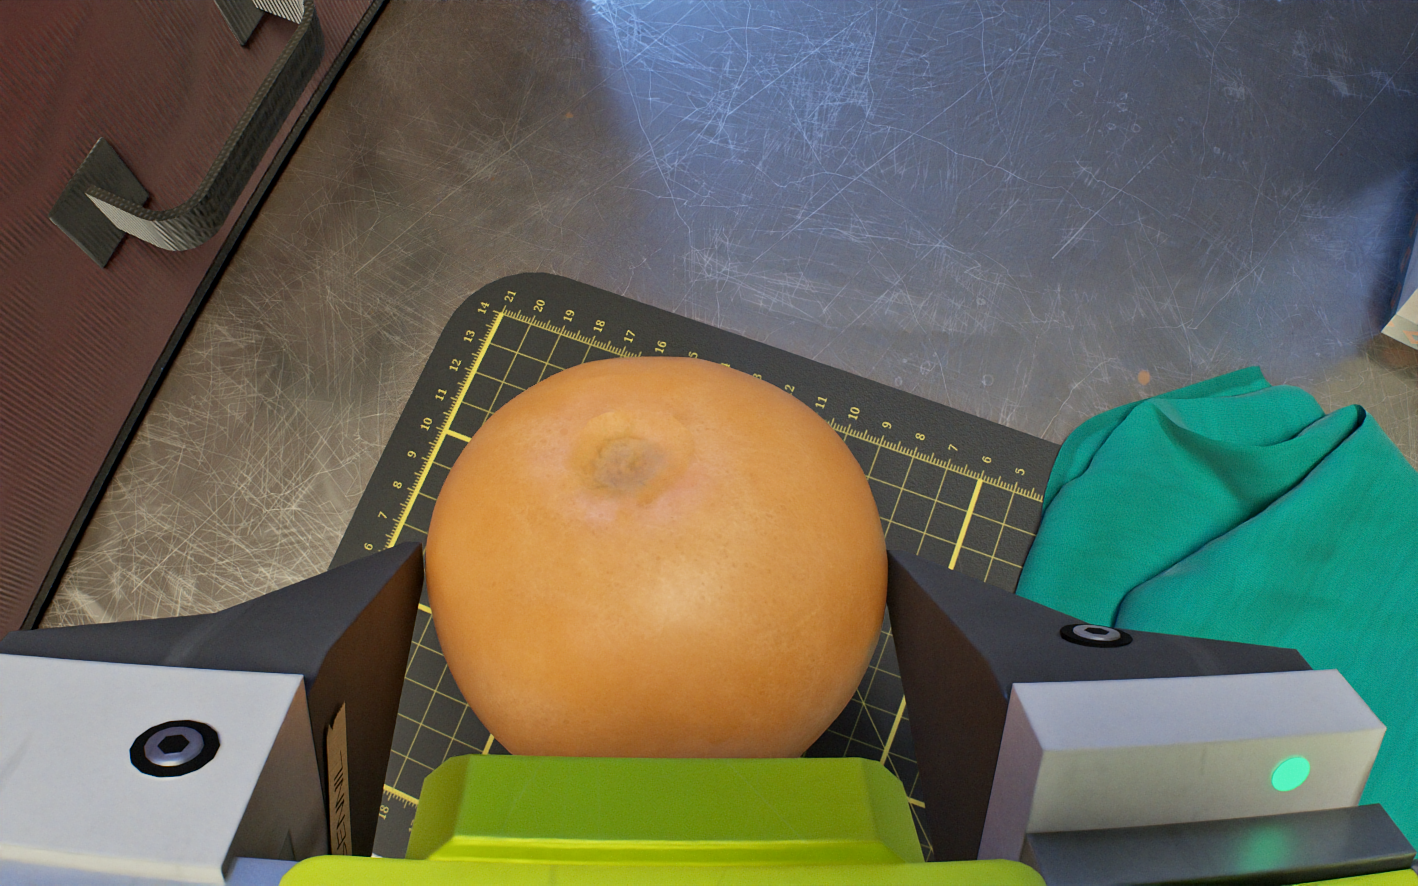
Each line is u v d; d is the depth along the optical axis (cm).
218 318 36.5
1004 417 33.8
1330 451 30.3
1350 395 33.3
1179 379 33.8
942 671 14.0
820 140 37.3
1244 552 29.3
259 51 34.4
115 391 33.5
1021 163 36.6
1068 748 10.4
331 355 35.8
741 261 36.0
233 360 36.0
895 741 30.5
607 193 37.1
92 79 27.7
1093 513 31.0
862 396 33.9
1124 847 10.5
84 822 8.7
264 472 34.6
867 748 30.5
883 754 30.4
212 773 9.4
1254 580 29.1
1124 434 31.9
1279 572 29.2
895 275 35.5
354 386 35.4
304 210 37.7
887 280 35.5
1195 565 29.8
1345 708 10.9
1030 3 38.8
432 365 35.1
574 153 37.7
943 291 35.2
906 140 37.2
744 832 7.5
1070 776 10.5
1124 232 35.6
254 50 34.1
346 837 12.2
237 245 37.4
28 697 10.1
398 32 40.0
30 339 29.1
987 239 35.8
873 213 36.3
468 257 36.7
